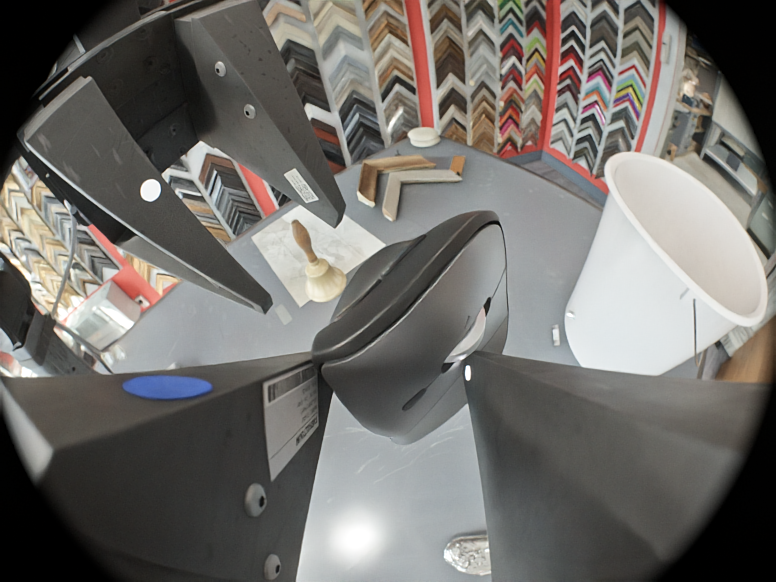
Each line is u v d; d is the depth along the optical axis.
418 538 0.266
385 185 0.708
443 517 0.280
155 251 0.081
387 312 0.056
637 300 0.212
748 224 1.165
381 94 1.350
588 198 1.804
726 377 0.640
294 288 0.547
